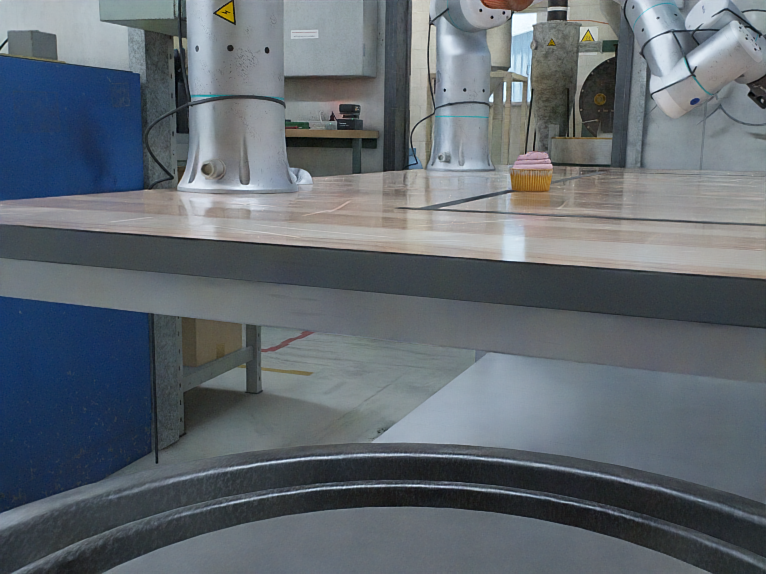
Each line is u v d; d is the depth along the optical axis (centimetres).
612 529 31.1
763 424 193.7
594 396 212.4
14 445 186.3
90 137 201.3
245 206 89.9
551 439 181.5
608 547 29.0
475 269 54.1
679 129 390.3
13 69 178.1
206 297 63.8
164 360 234.2
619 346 52.3
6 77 176.5
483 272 54.0
